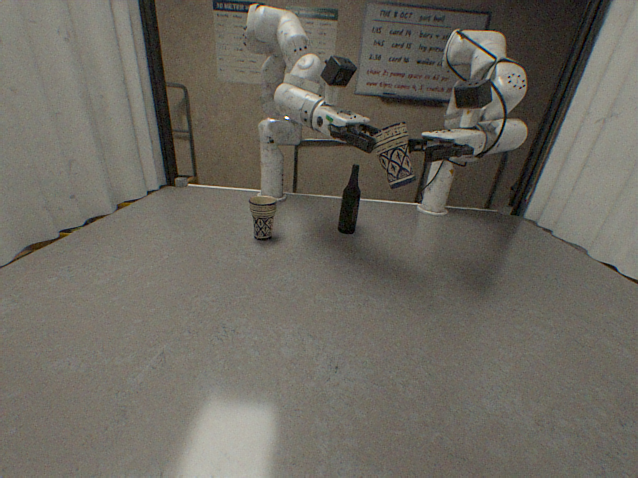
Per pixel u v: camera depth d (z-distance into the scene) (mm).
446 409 383
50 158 710
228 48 2475
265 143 1047
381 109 2678
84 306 511
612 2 888
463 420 371
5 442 306
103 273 607
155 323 487
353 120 567
